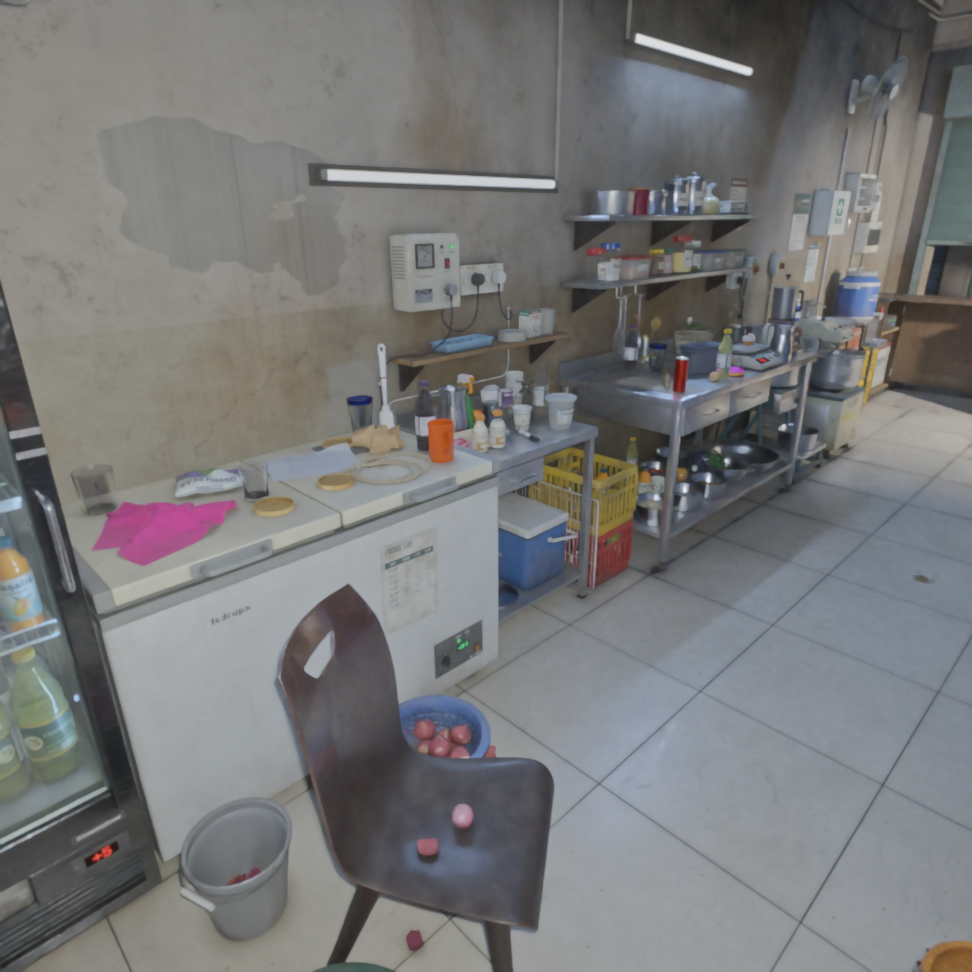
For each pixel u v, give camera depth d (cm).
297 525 170.0
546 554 280.5
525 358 313.2
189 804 168.9
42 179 169.0
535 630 275.7
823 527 364.6
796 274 498.4
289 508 177.5
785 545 345.0
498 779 148.5
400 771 150.0
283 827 165.0
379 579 194.1
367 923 161.2
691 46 339.0
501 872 127.2
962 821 186.7
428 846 134.1
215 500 185.9
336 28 210.9
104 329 187.5
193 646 158.2
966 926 159.1
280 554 168.8
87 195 176.5
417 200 248.7
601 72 298.8
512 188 279.3
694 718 226.2
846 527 364.3
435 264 248.0
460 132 254.2
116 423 196.1
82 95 170.2
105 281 184.6
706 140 370.2
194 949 155.9
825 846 179.7
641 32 309.6
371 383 255.8
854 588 304.4
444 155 251.8
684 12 328.2
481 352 268.7
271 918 158.8
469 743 183.5
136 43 175.3
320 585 179.7
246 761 177.8
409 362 247.2
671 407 291.2
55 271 176.0
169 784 163.4
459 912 120.3
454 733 179.5
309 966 152.0
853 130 502.2
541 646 265.4
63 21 163.7
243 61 194.5
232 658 166.5
